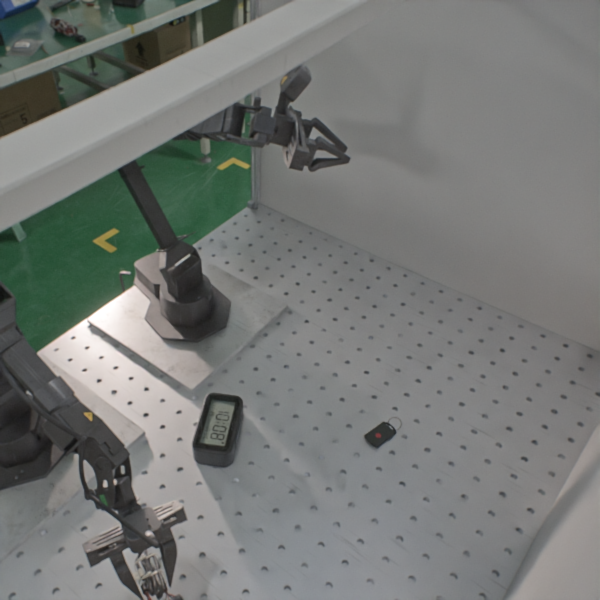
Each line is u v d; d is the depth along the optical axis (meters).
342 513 1.104
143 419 1.259
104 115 0.278
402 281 1.546
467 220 1.385
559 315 1.375
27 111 3.501
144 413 1.270
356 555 1.050
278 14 0.358
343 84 1.396
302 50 0.345
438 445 1.202
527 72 1.139
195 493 1.137
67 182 0.258
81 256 2.842
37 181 0.246
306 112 1.505
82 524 1.099
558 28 1.073
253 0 1.412
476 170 1.305
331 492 1.133
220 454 1.140
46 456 1.174
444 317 1.452
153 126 0.281
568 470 1.161
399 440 1.211
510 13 1.106
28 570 1.045
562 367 1.337
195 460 1.178
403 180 1.433
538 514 1.100
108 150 0.267
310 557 1.048
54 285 2.701
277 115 0.989
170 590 1.014
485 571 1.030
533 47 1.112
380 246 1.591
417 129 1.339
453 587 1.012
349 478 1.153
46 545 1.074
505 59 1.151
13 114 3.443
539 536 1.000
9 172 0.245
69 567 1.046
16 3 2.612
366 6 0.375
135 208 3.109
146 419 1.258
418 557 1.046
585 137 1.139
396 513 1.103
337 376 1.340
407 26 1.232
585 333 1.361
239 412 1.206
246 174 3.317
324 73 1.412
